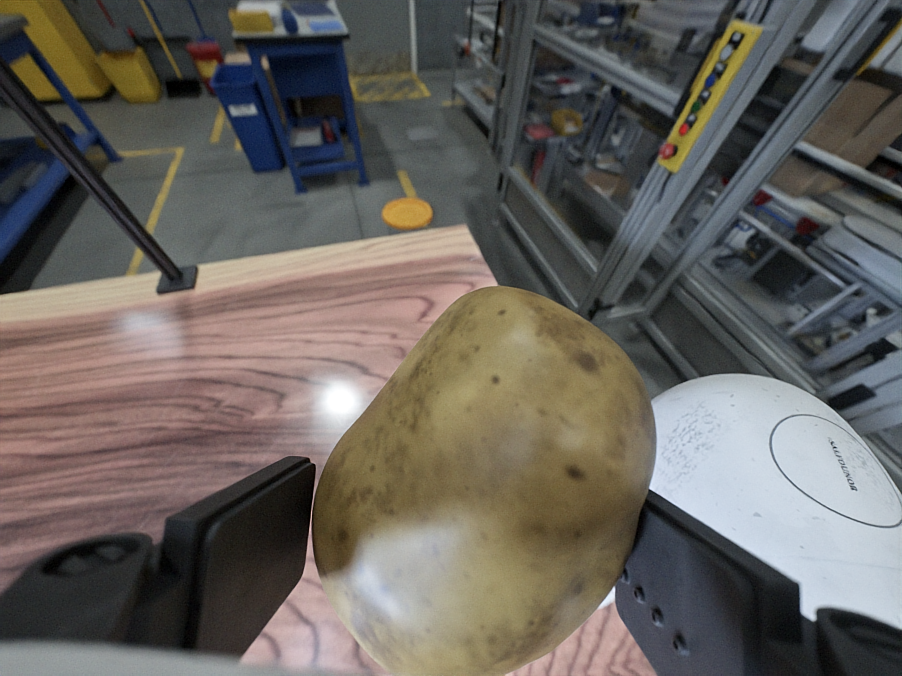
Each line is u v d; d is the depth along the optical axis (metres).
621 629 0.332
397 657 0.061
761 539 0.121
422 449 0.065
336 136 2.459
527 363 0.062
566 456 0.055
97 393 0.472
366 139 2.975
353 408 0.469
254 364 0.508
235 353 0.520
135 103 3.328
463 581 0.057
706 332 1.337
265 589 0.067
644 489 0.061
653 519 0.068
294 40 1.746
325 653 0.315
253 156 2.461
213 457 0.423
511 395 0.061
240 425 0.449
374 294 0.606
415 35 3.953
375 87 3.814
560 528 0.055
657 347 1.633
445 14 3.884
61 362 0.502
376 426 0.078
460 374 0.068
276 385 0.487
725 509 0.132
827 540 0.113
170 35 3.335
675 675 0.059
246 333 0.544
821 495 0.121
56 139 0.405
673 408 0.168
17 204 1.855
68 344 0.522
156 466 0.414
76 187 2.372
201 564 0.050
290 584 0.078
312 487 0.087
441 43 4.086
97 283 0.604
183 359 0.510
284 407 0.467
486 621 0.056
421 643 0.058
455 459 0.061
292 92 2.216
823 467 0.126
